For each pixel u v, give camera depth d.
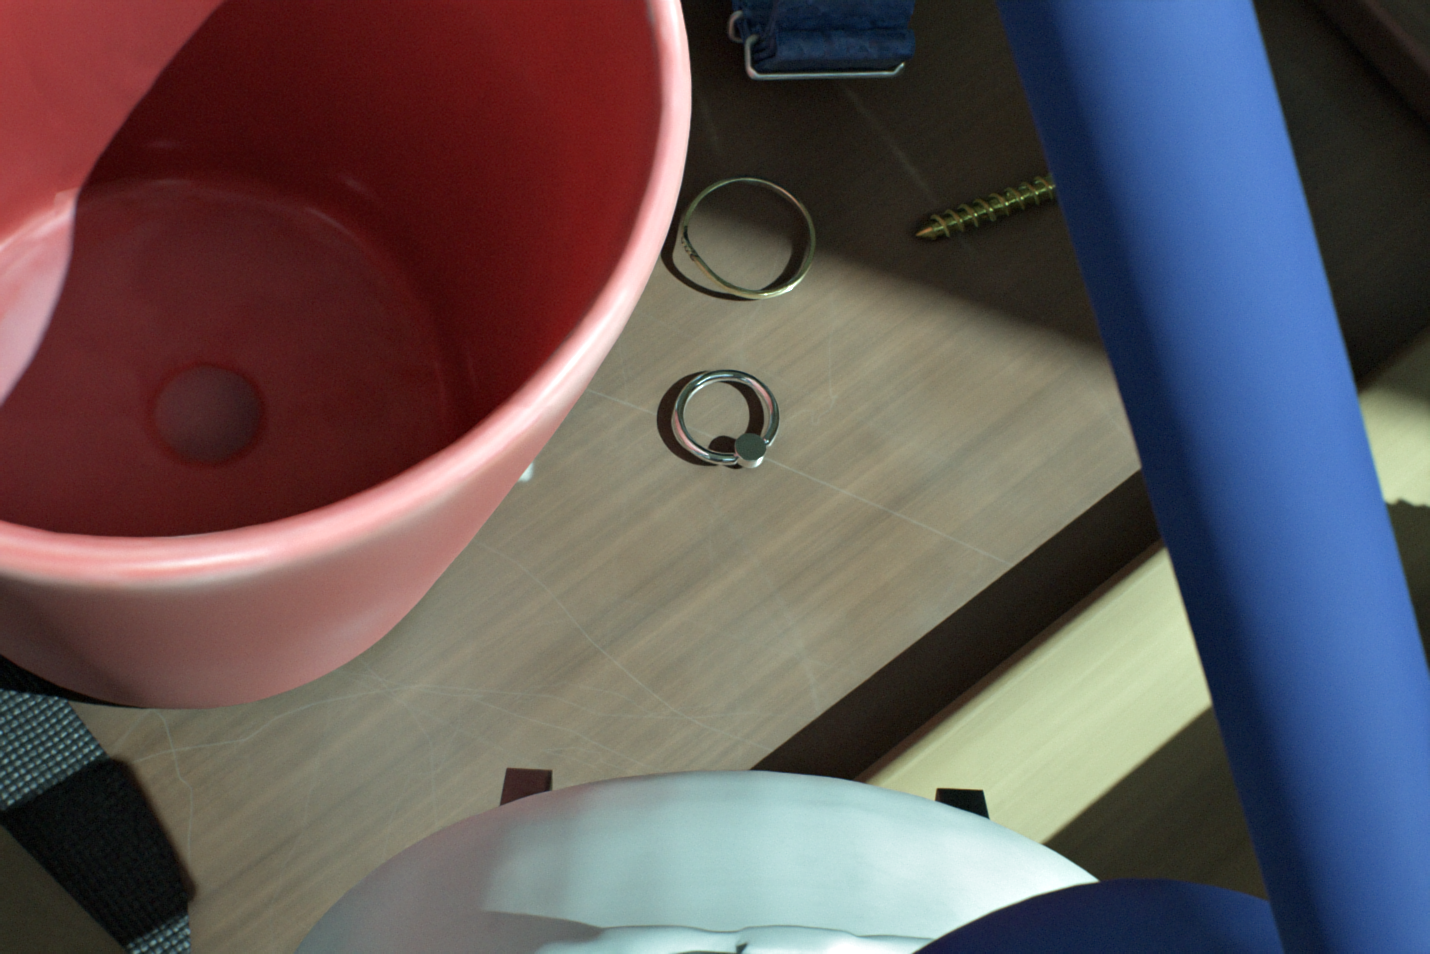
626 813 0.179
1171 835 0.315
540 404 0.237
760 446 0.340
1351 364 0.362
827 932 0.137
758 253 0.355
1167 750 0.318
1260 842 0.056
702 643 0.334
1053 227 0.363
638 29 0.258
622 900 0.166
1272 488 0.051
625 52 0.262
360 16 0.305
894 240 0.359
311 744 0.322
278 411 0.326
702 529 0.339
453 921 0.170
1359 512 0.052
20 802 0.311
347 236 0.337
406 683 0.326
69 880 0.309
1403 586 0.054
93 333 0.326
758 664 0.334
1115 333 0.052
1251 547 0.052
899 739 0.333
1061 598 0.343
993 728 0.316
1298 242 0.050
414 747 0.323
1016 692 0.318
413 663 0.327
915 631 0.339
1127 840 0.314
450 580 0.332
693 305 0.351
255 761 0.320
